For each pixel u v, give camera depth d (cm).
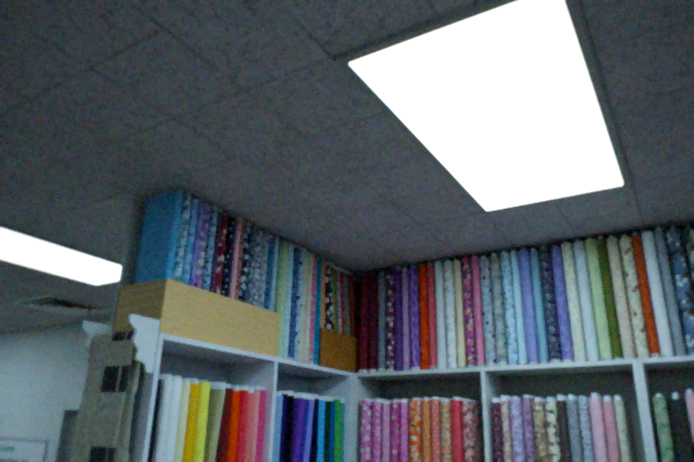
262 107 166.2
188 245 219.2
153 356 192.6
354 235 269.5
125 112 170.2
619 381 259.6
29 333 546.4
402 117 168.3
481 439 272.5
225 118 172.5
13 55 144.5
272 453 239.1
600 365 240.9
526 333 261.7
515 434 249.0
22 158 200.2
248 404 232.4
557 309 258.6
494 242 275.1
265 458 234.6
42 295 406.3
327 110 167.2
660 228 245.7
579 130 172.7
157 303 202.2
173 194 220.5
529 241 272.7
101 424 184.9
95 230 271.1
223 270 235.8
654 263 242.2
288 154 193.8
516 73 146.6
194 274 218.9
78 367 486.1
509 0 121.5
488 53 139.3
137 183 218.8
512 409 253.6
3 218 258.6
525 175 203.0
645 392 227.4
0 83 157.0
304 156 194.9
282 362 252.4
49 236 281.1
